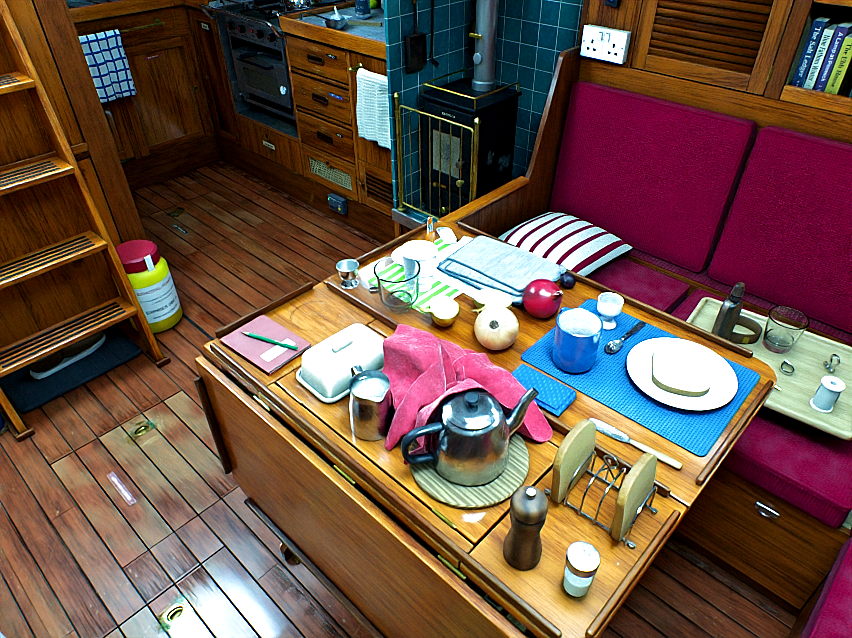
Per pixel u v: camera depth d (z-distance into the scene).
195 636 1.479
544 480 0.936
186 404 2.089
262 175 3.418
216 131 3.561
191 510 1.758
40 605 1.541
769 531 1.422
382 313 1.237
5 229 2.020
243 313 2.488
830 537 1.315
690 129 1.738
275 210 3.180
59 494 1.803
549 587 0.803
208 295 2.589
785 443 1.364
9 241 2.044
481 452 0.878
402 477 0.943
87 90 2.023
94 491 1.812
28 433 1.971
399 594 0.988
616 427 1.020
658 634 1.474
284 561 1.630
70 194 2.122
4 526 1.720
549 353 1.164
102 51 2.909
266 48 3.077
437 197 2.154
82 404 2.092
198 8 3.090
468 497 0.902
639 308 1.280
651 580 1.581
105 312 2.093
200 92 3.405
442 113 1.954
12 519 1.738
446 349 1.142
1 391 1.902
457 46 2.089
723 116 1.691
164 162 3.426
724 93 1.693
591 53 1.878
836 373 1.442
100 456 1.915
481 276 1.339
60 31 1.898
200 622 1.505
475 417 0.872
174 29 3.165
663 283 1.862
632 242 1.999
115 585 1.581
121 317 2.079
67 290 2.255
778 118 1.628
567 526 0.874
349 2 2.847
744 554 1.508
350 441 1.001
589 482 0.857
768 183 1.649
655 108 1.788
